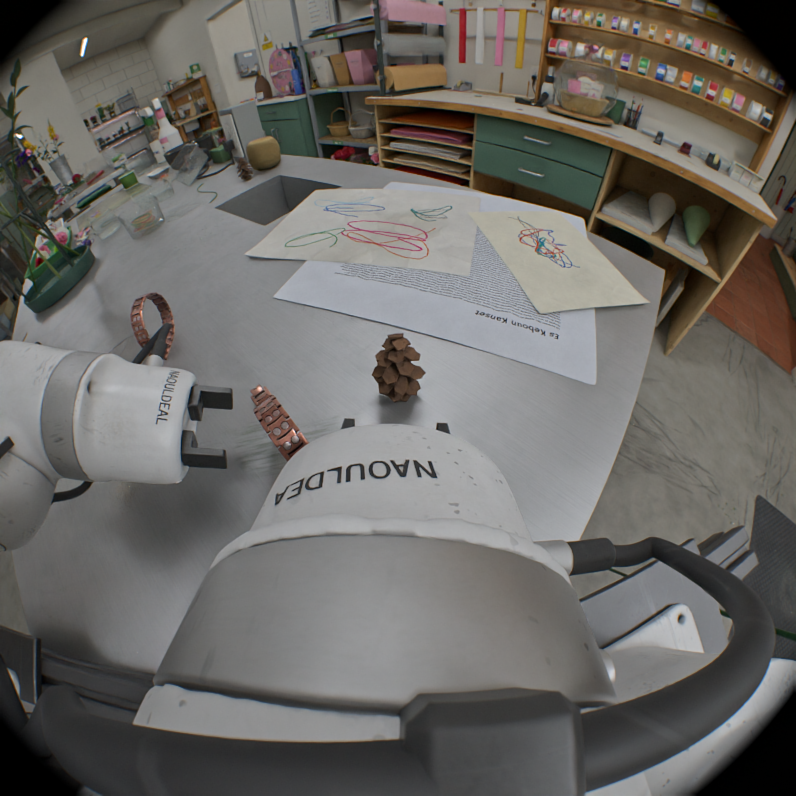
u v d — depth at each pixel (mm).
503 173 1301
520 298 277
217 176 623
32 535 99
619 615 106
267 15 1736
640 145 815
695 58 611
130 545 173
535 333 251
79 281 422
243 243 383
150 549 172
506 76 1336
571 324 255
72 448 111
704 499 891
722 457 967
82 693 93
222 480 199
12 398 95
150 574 162
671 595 105
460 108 1149
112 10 1390
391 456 72
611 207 1123
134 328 240
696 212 954
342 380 239
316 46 1836
